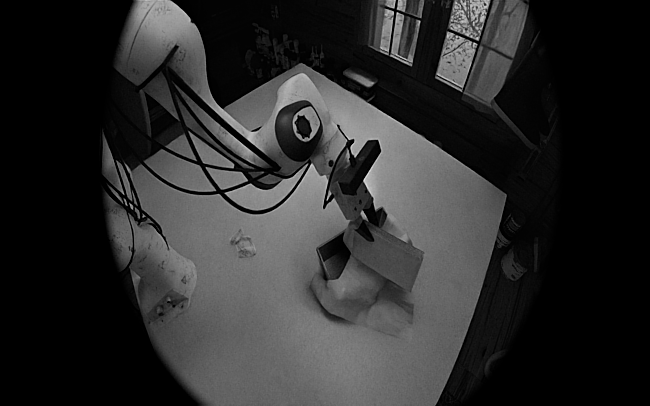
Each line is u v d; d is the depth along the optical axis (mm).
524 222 1216
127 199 361
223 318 585
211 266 676
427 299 616
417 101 1713
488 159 1459
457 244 717
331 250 684
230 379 493
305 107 381
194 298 612
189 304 596
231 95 2597
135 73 231
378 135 1058
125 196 354
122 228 364
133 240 395
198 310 592
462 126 1515
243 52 3313
